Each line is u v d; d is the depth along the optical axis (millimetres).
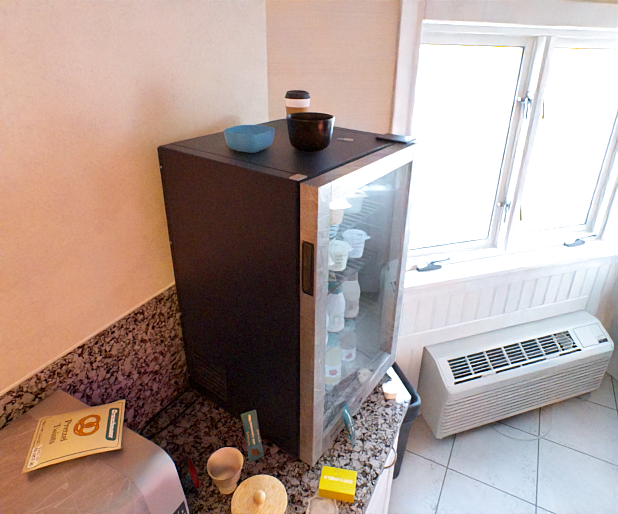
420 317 2052
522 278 2163
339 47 1438
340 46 1438
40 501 671
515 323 2294
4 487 690
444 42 1696
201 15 1089
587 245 2321
